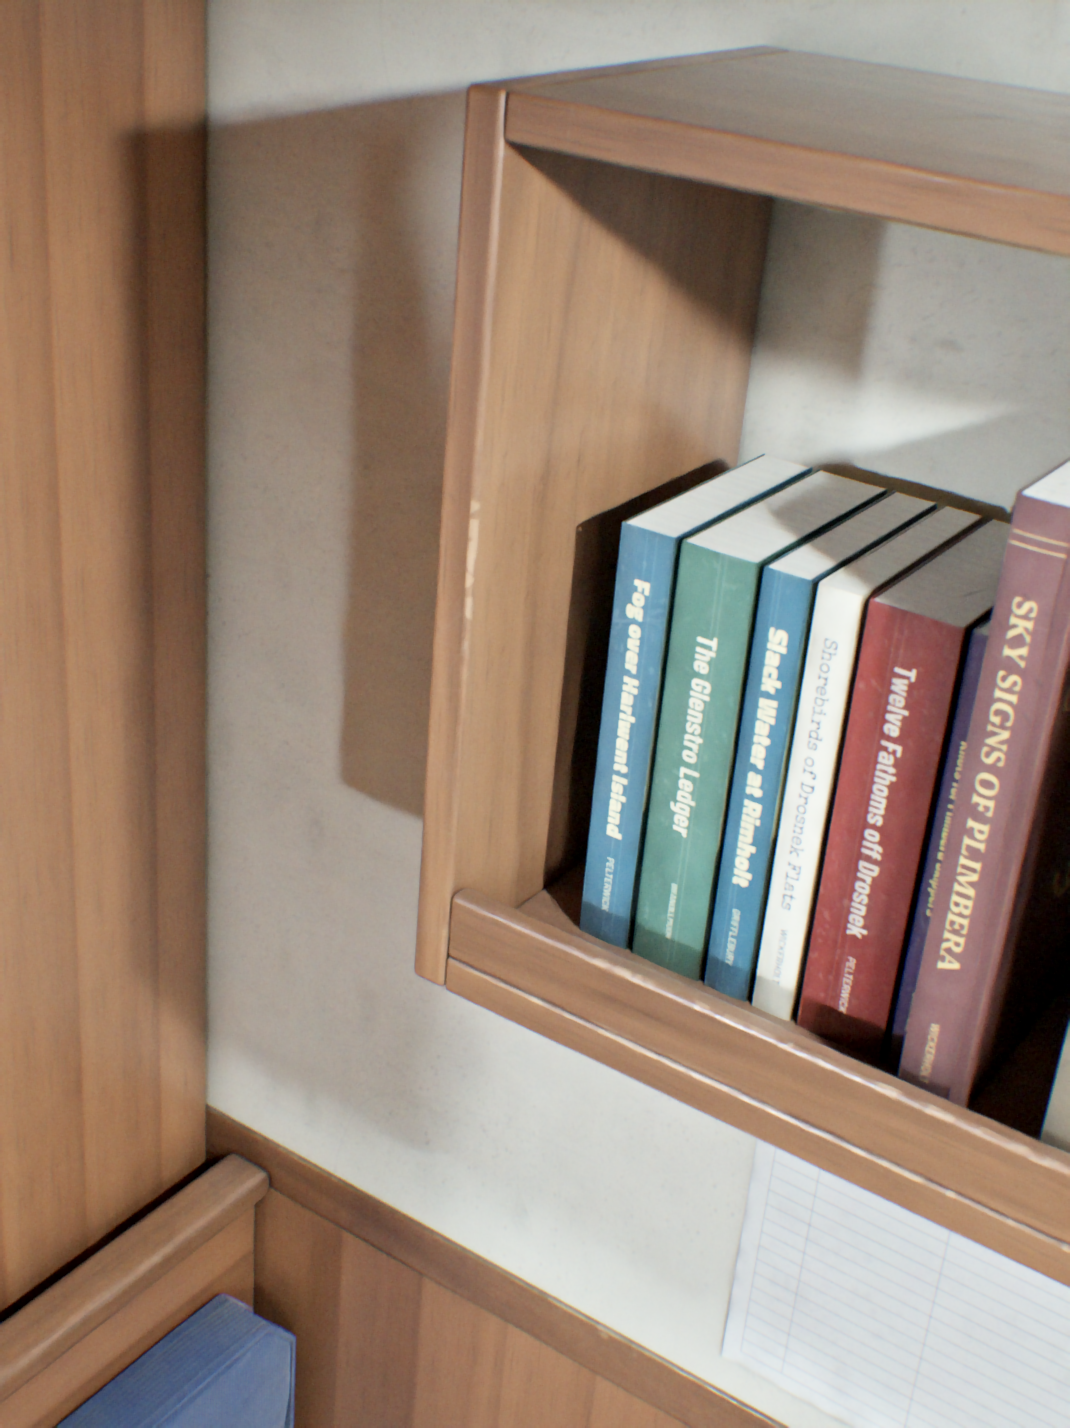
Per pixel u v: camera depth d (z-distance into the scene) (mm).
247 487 984
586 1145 1005
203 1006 1146
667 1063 680
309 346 927
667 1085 683
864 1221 910
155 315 925
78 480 917
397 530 935
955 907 611
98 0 834
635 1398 1050
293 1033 1114
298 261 913
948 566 660
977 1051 654
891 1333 924
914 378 752
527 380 645
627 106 571
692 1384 1016
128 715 1003
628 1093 974
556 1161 1022
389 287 886
